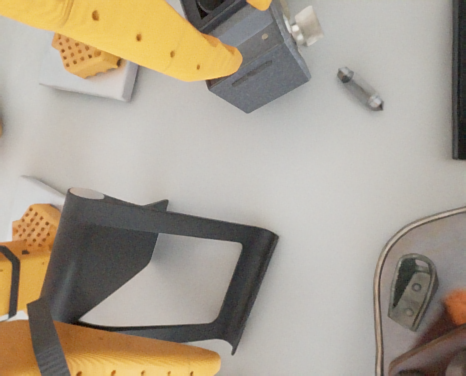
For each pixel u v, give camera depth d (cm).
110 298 24.8
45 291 12.8
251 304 16.7
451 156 13.1
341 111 15.7
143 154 23.7
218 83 13.2
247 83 13.9
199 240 20.2
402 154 14.1
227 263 18.9
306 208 16.4
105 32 5.0
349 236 15.2
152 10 5.6
